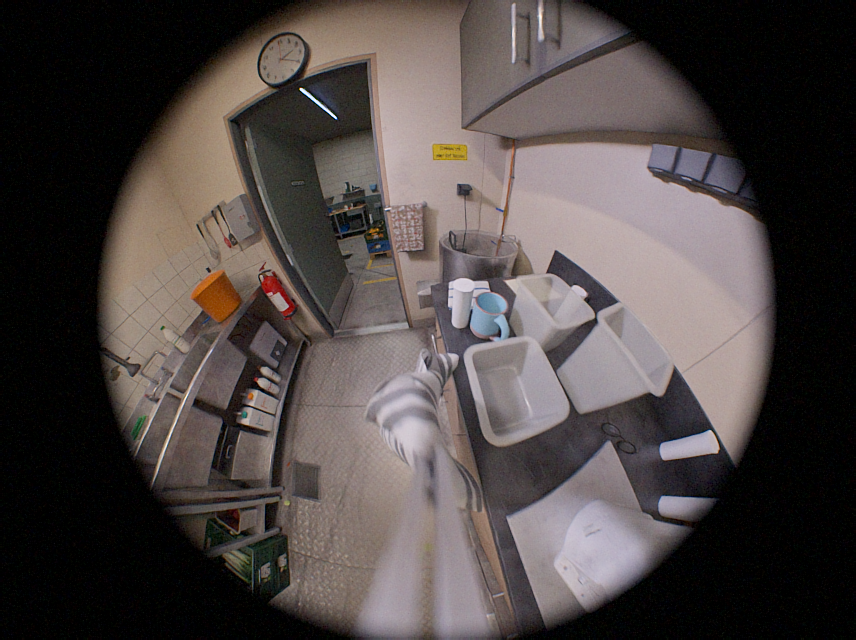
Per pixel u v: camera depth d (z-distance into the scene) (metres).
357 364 1.309
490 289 0.559
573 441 0.190
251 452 0.382
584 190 0.338
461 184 0.738
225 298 0.508
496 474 0.180
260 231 0.627
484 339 0.404
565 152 0.331
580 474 0.131
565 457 0.172
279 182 0.636
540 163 0.472
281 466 0.537
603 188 0.266
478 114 0.322
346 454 0.747
